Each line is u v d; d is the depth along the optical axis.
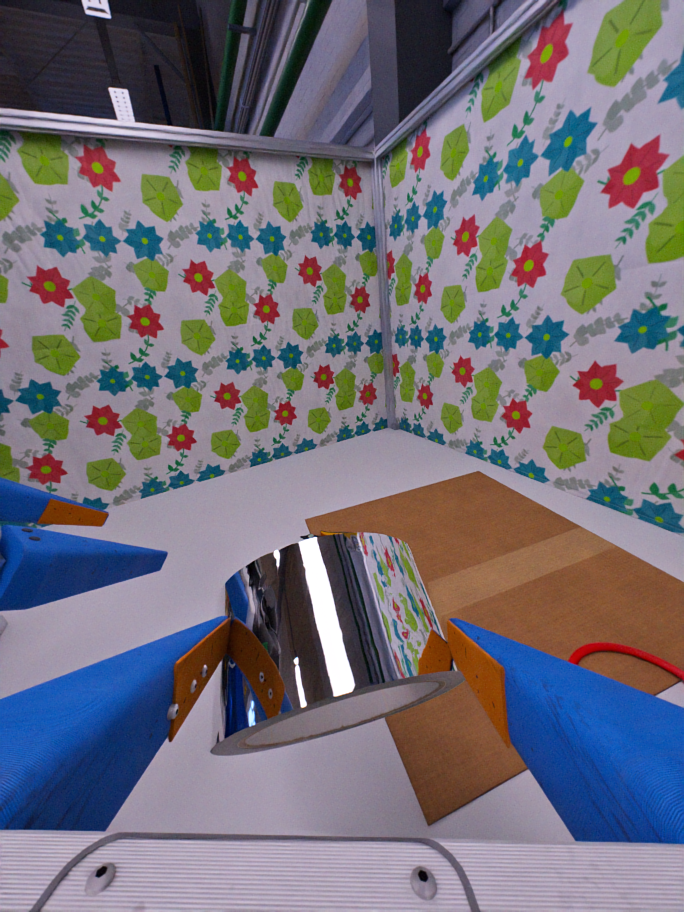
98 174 0.566
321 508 0.608
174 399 0.716
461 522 0.513
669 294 0.387
